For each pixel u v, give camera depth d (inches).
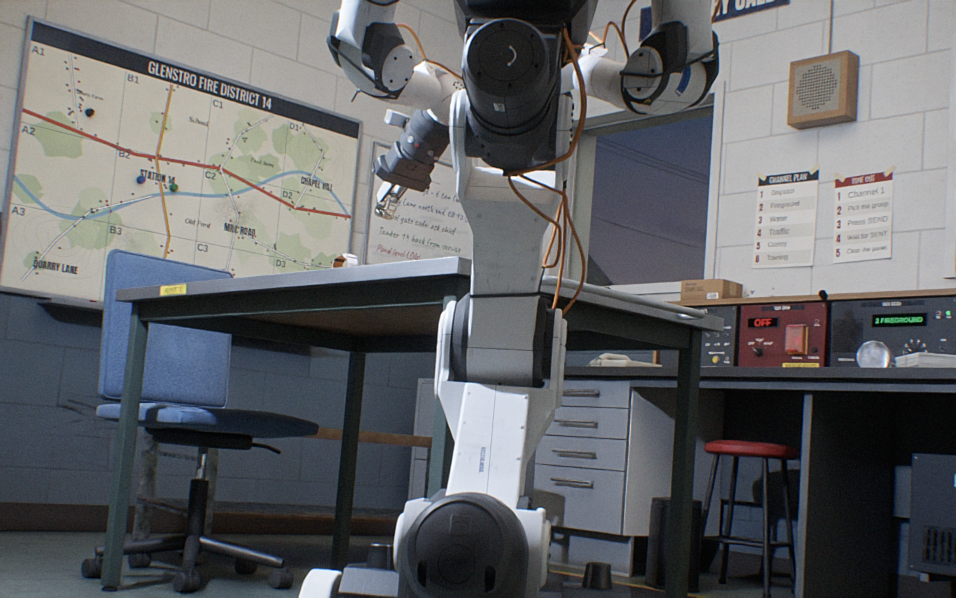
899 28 176.75
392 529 211.76
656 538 158.63
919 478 152.84
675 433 101.08
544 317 71.42
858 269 176.30
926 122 171.57
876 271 174.14
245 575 135.62
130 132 178.24
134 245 178.18
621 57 217.02
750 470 182.85
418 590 53.47
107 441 175.03
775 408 181.11
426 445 157.51
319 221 201.94
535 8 66.92
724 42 200.34
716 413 186.81
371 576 73.02
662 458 176.98
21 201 166.46
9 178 165.18
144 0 181.17
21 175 166.57
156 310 114.42
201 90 186.84
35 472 167.46
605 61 75.37
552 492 180.35
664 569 156.42
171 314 112.16
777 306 174.80
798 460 177.02
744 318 178.75
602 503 172.91
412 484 205.89
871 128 177.89
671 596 99.10
